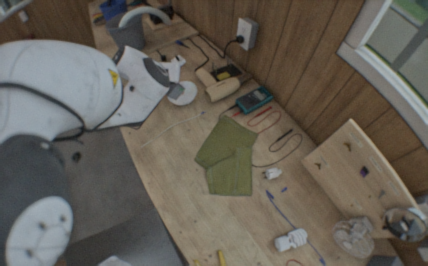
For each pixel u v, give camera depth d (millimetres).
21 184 66
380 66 347
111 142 1597
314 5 381
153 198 546
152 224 538
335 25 367
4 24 917
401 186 286
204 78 747
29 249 58
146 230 526
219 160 620
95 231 1181
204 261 459
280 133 687
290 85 643
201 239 492
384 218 341
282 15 492
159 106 726
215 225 515
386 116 359
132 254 480
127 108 393
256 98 723
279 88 707
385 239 468
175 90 555
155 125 681
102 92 180
